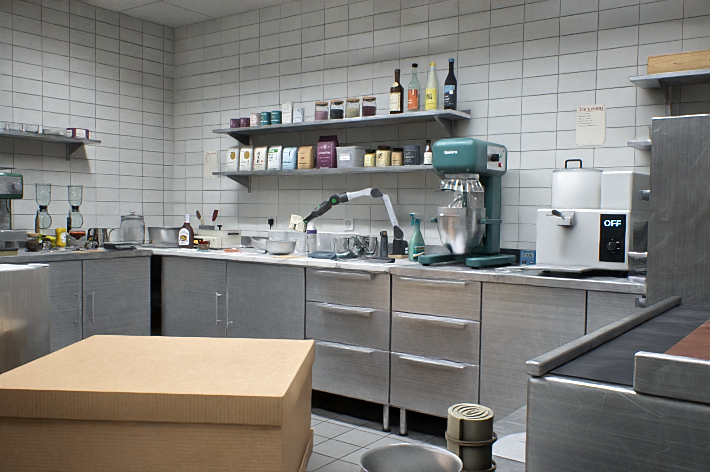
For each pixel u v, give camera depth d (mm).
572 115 3538
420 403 3349
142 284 4434
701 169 1681
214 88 5136
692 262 1699
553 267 2949
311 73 4570
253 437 2266
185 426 2275
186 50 5311
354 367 3583
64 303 3994
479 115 3851
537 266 2992
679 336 653
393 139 4198
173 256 4396
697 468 427
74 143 4643
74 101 4727
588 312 2847
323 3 4491
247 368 2651
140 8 4870
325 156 4302
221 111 5098
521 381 3032
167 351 2934
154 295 4752
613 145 3421
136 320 4408
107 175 4962
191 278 4325
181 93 5362
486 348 3129
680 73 2989
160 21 5201
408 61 4117
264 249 4326
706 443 423
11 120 4377
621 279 2885
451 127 3932
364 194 4016
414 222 4127
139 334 4431
